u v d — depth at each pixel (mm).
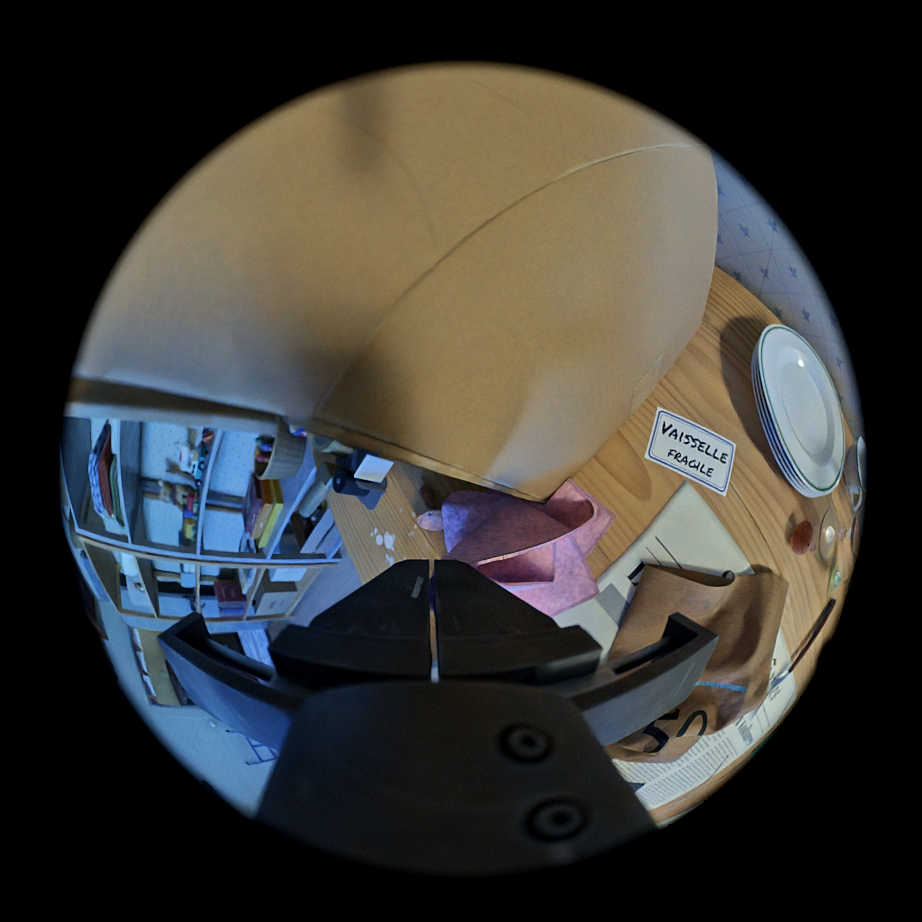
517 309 66
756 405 143
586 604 227
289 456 925
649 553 208
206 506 1003
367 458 337
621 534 226
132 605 553
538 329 77
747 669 75
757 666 68
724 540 165
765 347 116
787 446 103
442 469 106
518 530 199
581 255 59
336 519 430
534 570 250
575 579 236
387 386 63
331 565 1563
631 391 183
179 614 1069
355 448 428
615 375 140
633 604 199
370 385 60
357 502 408
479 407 91
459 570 111
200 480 675
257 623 1983
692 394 203
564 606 235
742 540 152
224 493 1115
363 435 72
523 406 107
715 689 97
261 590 1415
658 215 51
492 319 65
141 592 539
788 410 107
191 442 794
